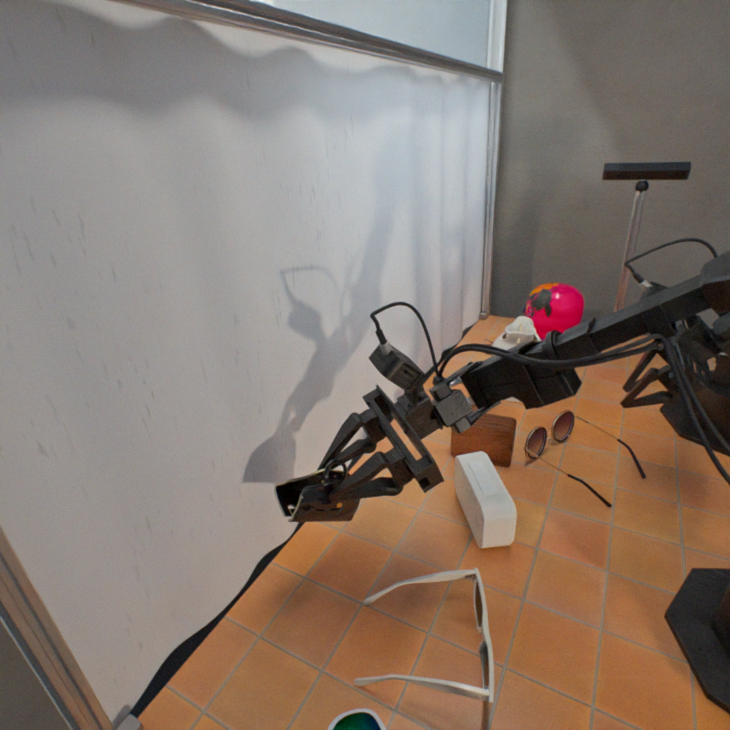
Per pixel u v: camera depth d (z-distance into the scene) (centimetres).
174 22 38.0
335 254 66.3
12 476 33.3
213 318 47.7
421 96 81.5
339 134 62.5
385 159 73.6
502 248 165.0
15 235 31.3
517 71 140.7
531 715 44.5
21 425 33.5
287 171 54.2
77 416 37.4
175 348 43.8
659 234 140.8
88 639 40.9
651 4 120.7
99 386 38.2
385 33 85.4
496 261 168.0
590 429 85.4
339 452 54.0
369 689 47.3
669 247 141.0
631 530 64.0
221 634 53.3
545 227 155.3
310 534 66.1
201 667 50.0
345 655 50.5
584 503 69.0
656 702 45.1
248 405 54.1
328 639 52.2
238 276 49.0
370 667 49.2
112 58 34.5
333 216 64.3
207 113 42.2
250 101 47.7
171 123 39.7
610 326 42.3
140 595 46.4
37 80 30.5
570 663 48.7
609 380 101.0
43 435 35.2
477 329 129.5
